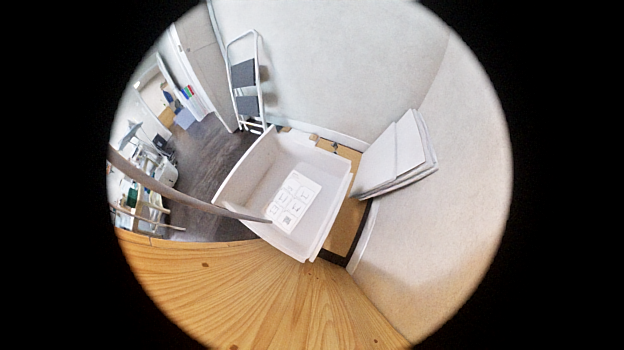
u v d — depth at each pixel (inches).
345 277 12.37
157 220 16.83
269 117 37.70
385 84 13.66
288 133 35.32
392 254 9.18
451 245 2.79
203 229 21.98
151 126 33.45
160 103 52.94
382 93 15.45
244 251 8.17
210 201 26.24
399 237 9.80
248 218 4.93
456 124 4.53
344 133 29.50
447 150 6.09
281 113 33.88
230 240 21.19
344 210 23.78
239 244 8.89
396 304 3.52
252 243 11.02
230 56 17.38
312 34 10.48
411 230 8.39
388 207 16.29
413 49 5.45
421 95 10.80
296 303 4.36
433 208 6.52
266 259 9.17
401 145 13.43
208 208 2.61
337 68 15.46
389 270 7.82
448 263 2.18
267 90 27.08
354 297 6.70
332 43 11.21
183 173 32.72
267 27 9.70
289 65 18.14
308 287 7.08
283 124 37.89
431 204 7.00
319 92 22.11
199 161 34.75
